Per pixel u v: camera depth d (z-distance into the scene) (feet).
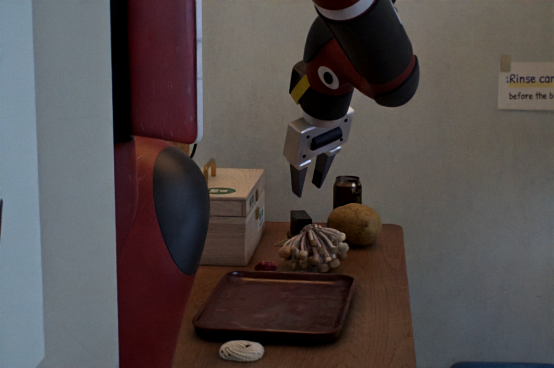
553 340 8.061
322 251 6.686
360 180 7.962
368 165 7.939
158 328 4.162
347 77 6.197
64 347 0.707
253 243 7.143
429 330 8.116
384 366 5.301
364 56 5.579
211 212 6.843
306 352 5.478
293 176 6.867
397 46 5.633
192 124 3.942
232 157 8.001
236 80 7.903
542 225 7.923
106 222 0.815
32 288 0.628
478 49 7.743
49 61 0.665
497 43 7.727
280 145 7.960
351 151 7.931
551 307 8.020
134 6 4.030
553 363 8.091
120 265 4.135
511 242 7.960
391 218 7.993
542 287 8.000
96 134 0.781
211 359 5.390
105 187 0.810
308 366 5.302
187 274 4.217
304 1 7.773
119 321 4.117
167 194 4.227
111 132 0.826
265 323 5.820
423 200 7.954
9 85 0.583
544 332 8.056
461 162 7.887
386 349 5.517
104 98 0.803
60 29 0.687
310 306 6.083
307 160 6.761
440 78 7.797
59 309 0.694
